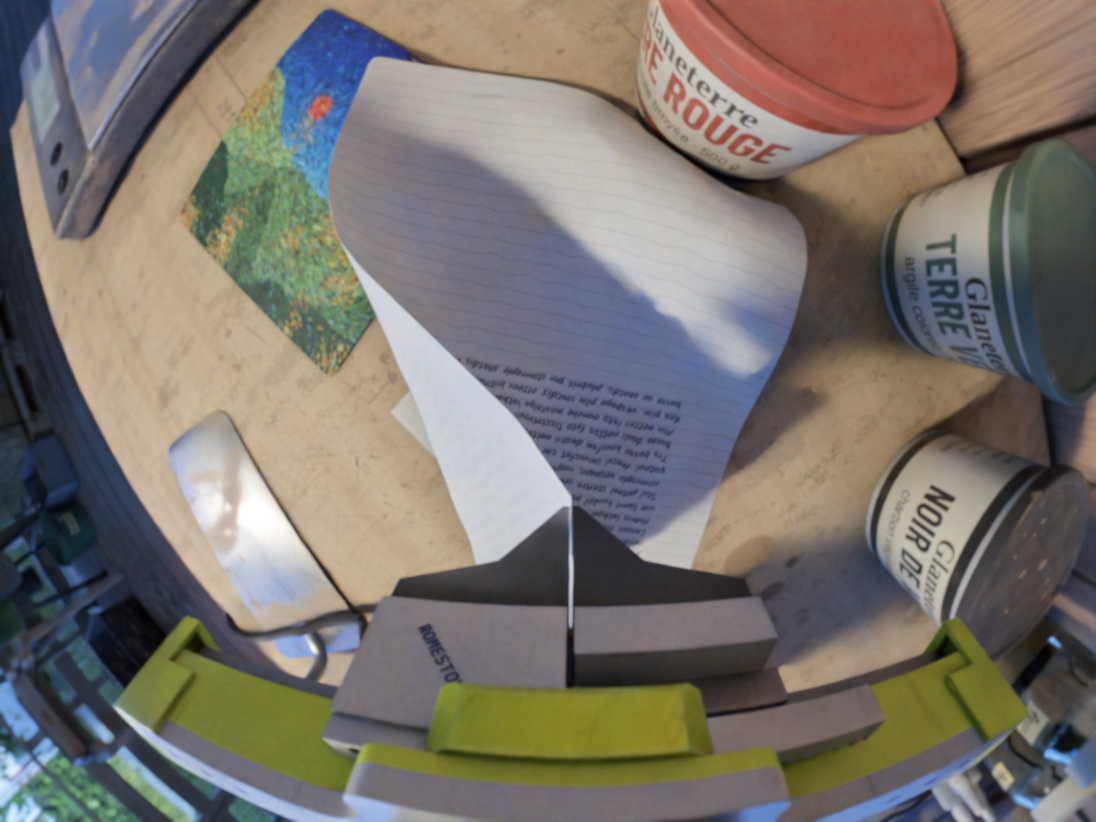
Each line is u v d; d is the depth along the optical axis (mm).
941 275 126
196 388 213
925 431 187
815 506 200
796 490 199
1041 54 63
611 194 153
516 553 100
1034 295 77
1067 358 80
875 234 169
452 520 216
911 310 155
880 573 207
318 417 209
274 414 211
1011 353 99
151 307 204
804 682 228
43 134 141
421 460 210
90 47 122
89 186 160
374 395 204
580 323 184
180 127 178
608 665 65
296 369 205
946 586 124
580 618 71
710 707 59
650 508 204
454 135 172
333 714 51
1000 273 92
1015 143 117
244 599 242
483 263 185
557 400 196
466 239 183
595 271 170
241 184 183
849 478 196
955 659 52
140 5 116
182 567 1343
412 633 68
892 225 160
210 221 188
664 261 153
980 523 115
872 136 157
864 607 213
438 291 187
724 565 211
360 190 162
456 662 62
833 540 204
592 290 175
